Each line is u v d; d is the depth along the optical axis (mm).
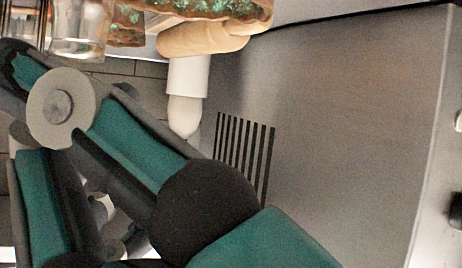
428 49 339
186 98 762
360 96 429
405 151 363
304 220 517
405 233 354
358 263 412
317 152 500
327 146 481
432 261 367
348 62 450
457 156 352
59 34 305
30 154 55
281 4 409
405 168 362
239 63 745
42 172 52
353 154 435
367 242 403
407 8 366
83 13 304
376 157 400
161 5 328
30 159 54
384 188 386
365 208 410
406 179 359
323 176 485
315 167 502
